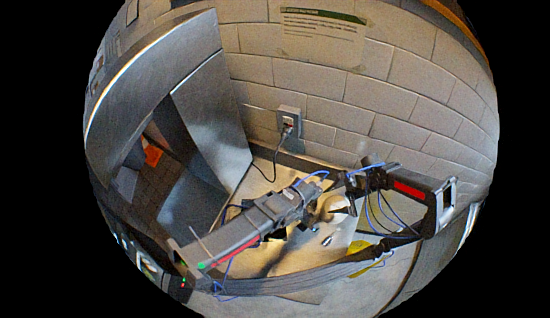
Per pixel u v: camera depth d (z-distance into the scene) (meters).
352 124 0.562
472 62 0.216
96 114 0.131
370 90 0.456
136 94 0.239
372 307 0.650
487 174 0.335
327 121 0.594
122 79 0.191
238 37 0.487
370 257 0.498
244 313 0.720
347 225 0.632
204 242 0.235
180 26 0.286
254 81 0.588
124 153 0.231
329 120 0.588
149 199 1.459
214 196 0.692
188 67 0.359
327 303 0.845
